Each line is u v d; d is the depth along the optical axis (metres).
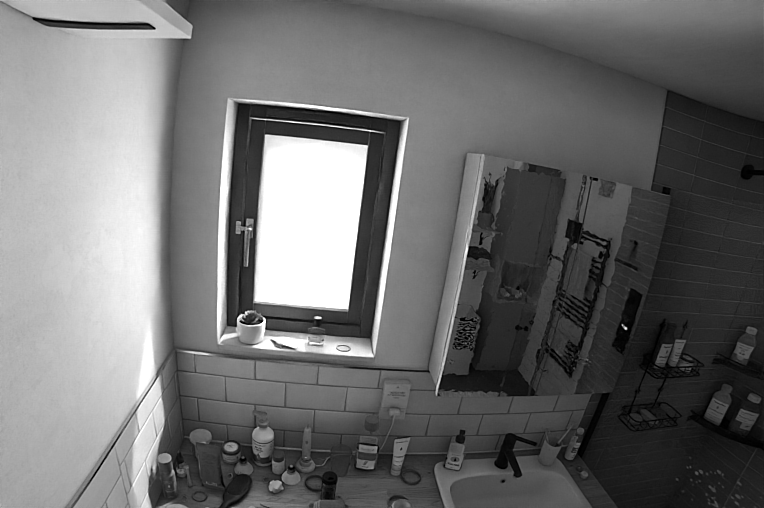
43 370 0.530
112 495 0.735
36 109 0.462
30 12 0.401
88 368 0.674
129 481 0.827
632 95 1.118
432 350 1.265
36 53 0.444
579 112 1.120
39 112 0.469
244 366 1.230
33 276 0.501
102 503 0.690
